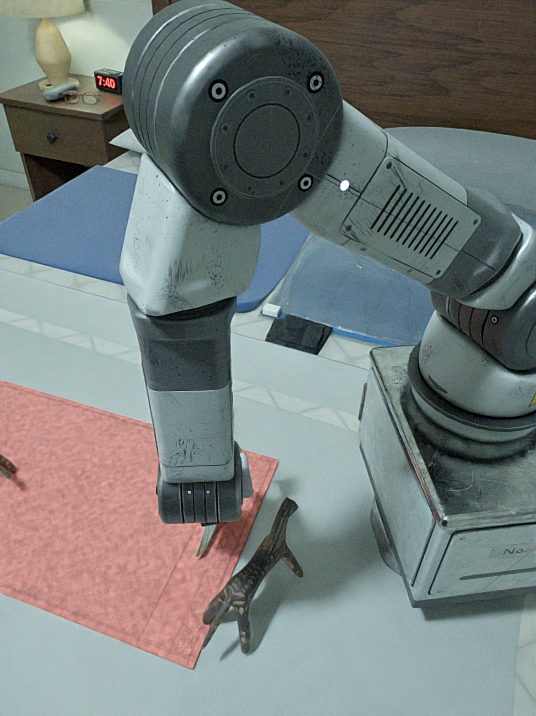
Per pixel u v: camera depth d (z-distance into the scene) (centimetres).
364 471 86.3
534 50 162.7
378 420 69.4
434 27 168.9
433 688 63.2
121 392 98.8
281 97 27.1
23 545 75.3
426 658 65.7
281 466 86.8
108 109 195.6
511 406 56.1
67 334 111.0
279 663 65.0
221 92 25.8
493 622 69.0
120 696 62.2
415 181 35.8
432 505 54.1
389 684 63.5
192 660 64.6
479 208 40.6
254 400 97.7
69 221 146.2
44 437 89.8
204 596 70.3
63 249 135.2
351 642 66.9
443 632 68.0
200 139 26.7
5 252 133.8
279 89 26.9
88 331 111.8
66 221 146.2
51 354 106.3
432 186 36.8
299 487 83.9
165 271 32.0
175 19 28.8
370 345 109.7
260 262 132.0
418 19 169.3
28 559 73.8
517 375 54.4
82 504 80.3
